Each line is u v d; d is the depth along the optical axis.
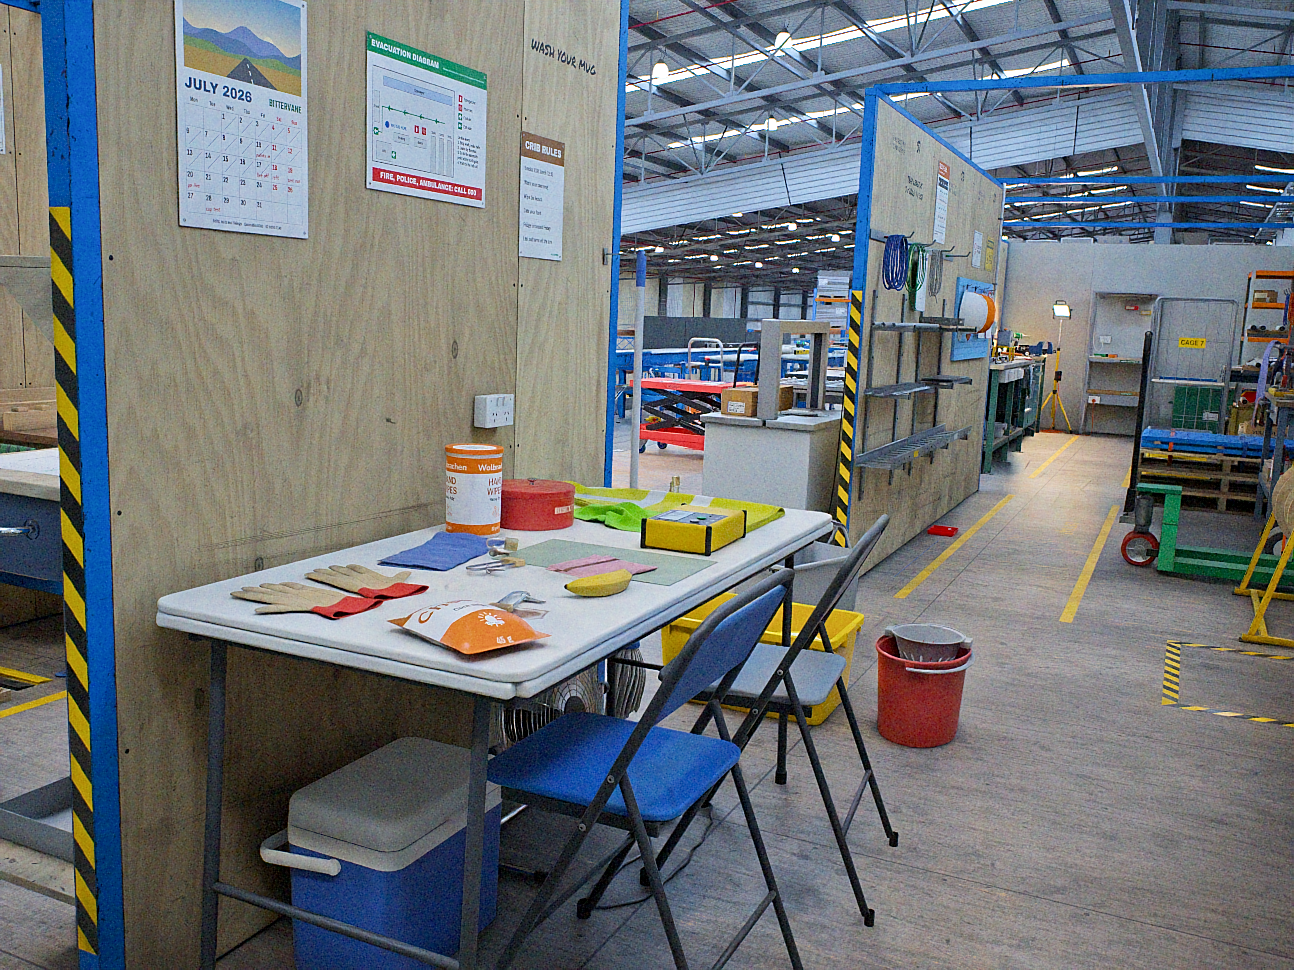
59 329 1.725
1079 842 2.762
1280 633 4.771
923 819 2.854
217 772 1.868
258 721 2.150
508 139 2.708
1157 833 2.829
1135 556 6.002
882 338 5.363
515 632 1.648
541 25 2.787
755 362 12.444
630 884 2.473
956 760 3.246
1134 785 3.121
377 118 2.272
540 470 3.005
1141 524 5.990
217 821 1.878
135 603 1.864
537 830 2.709
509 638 1.634
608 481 3.370
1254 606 5.102
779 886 2.491
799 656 2.638
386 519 2.437
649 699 3.649
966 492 7.981
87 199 1.706
